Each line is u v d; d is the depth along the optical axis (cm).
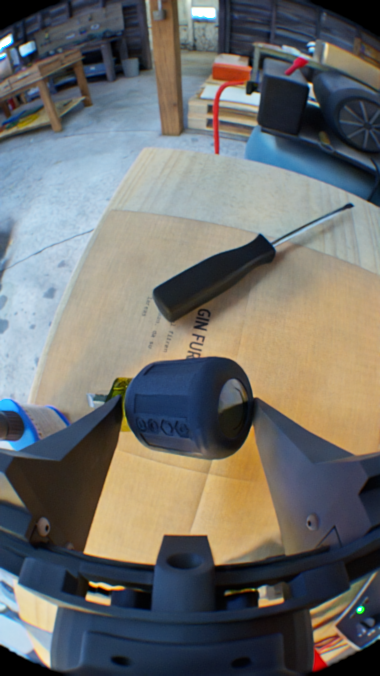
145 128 167.2
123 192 26.3
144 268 22.8
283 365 20.1
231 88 144.9
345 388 19.4
